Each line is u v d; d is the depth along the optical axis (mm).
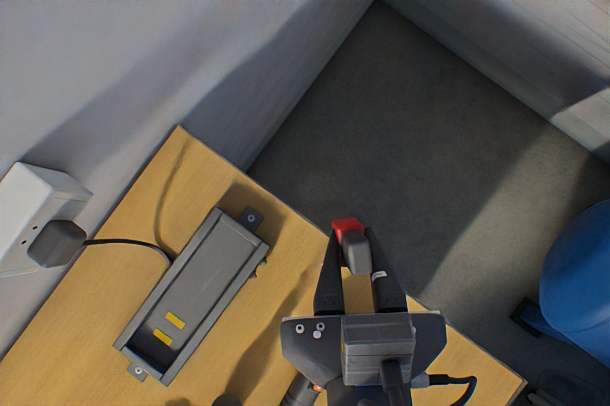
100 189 601
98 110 474
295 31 923
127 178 656
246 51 748
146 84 527
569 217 1468
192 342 634
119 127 537
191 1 496
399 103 1479
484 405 661
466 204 1470
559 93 1316
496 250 1465
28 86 362
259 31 741
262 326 664
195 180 670
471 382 390
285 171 1473
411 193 1471
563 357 1455
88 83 429
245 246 658
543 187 1471
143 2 423
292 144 1476
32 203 406
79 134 472
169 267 667
